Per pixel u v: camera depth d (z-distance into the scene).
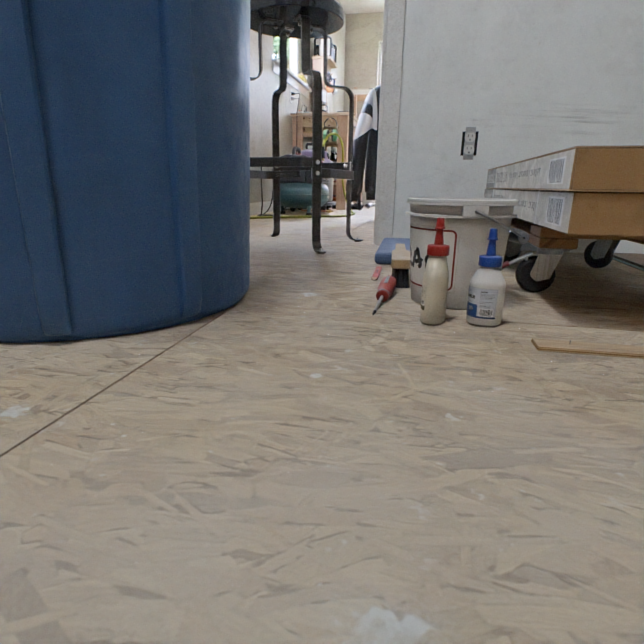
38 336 0.616
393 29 1.502
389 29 1.504
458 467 0.362
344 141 3.987
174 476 0.346
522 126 1.514
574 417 0.443
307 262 1.311
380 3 5.923
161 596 0.246
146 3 0.565
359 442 0.395
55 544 0.280
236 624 0.231
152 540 0.284
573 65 1.441
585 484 0.343
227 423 0.424
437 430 0.416
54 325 0.603
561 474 0.355
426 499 0.324
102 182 0.587
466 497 0.327
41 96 0.536
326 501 0.321
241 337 0.662
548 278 0.942
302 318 0.760
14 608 0.238
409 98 1.560
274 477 0.346
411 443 0.395
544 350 0.621
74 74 0.542
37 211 0.556
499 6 1.438
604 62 1.422
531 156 1.532
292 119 4.026
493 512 0.312
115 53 0.557
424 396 0.483
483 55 1.482
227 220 0.750
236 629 0.228
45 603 0.241
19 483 0.336
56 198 0.571
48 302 0.590
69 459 0.366
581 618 0.236
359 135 2.841
